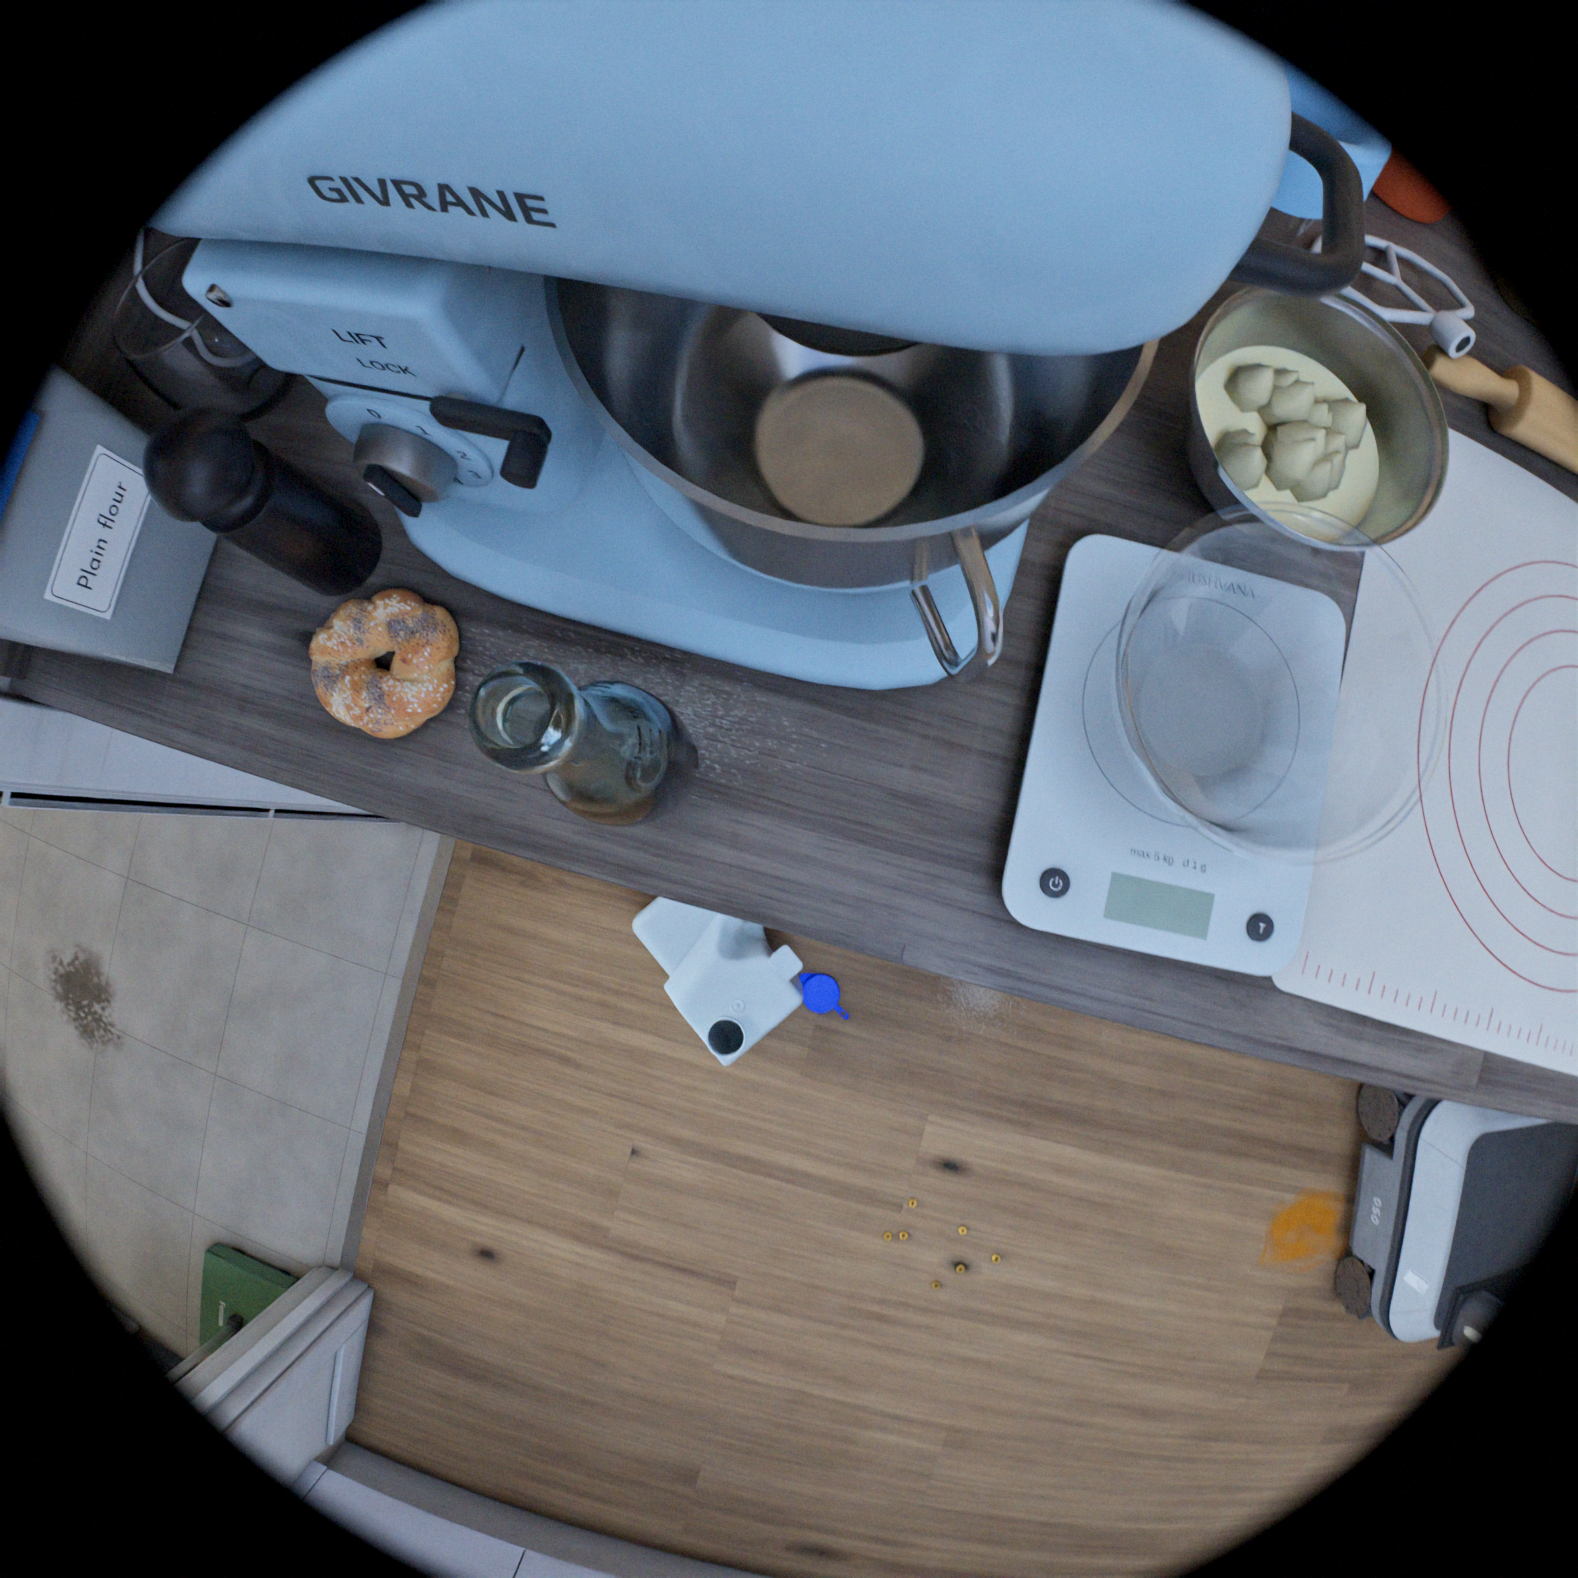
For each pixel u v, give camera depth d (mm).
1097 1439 1274
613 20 131
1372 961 431
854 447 399
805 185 155
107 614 376
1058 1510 1264
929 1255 1299
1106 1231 1300
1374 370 395
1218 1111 1313
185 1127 1312
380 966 1332
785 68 135
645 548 411
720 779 439
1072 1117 1314
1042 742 419
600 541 411
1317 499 408
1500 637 443
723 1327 1291
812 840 437
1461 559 446
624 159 156
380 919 1337
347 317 254
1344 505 409
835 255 173
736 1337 1290
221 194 182
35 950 1333
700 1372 1286
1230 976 432
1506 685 441
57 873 1343
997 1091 1317
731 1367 1286
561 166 161
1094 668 422
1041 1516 1263
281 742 441
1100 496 450
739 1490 1270
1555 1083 426
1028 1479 1269
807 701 442
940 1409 1280
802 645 410
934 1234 1302
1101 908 414
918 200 153
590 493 413
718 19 130
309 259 243
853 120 141
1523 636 443
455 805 439
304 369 305
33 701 467
